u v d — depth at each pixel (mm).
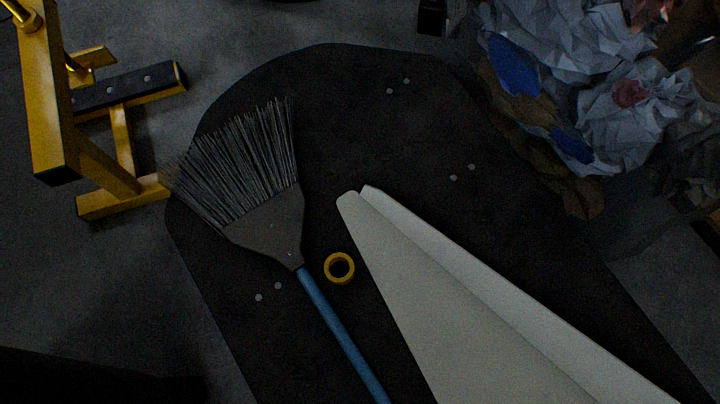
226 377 1087
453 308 779
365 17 1328
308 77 919
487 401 737
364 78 911
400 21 1317
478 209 826
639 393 684
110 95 1247
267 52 1318
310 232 834
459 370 752
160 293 1150
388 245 814
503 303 756
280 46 1320
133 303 1148
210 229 847
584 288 778
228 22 1354
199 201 841
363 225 827
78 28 1382
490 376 746
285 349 782
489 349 757
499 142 857
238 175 835
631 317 761
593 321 763
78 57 1097
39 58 930
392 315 782
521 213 819
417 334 771
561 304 773
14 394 543
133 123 1284
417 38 1299
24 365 584
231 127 866
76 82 1103
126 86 1252
